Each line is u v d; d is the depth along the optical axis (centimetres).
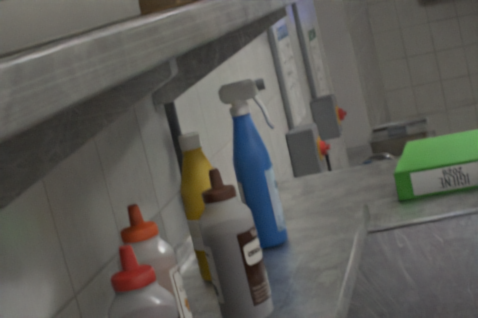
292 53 313.3
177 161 171.6
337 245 145.1
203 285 141.3
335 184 221.1
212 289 138.4
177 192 170.5
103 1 65.9
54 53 49.3
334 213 163.9
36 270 112.2
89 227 130.1
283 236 152.9
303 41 327.8
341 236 149.3
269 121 152.9
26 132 90.5
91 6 63.2
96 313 126.7
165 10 78.4
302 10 354.5
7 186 92.1
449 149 200.8
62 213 122.5
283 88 276.6
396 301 182.1
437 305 180.7
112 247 136.7
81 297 123.1
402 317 182.6
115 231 138.9
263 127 249.9
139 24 64.0
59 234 120.4
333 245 145.6
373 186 210.5
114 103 88.1
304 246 148.8
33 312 109.3
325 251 143.5
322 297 123.9
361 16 588.0
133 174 150.6
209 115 200.8
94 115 88.7
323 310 119.1
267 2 110.5
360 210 161.7
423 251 178.9
